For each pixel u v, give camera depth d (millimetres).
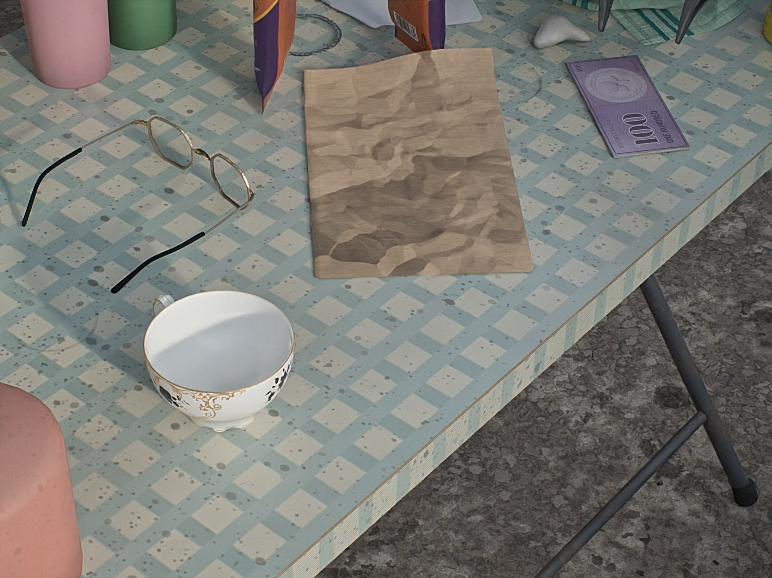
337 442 1114
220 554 1040
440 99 1412
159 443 1111
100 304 1215
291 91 1424
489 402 1162
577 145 1371
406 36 1465
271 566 1034
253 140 1370
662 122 1392
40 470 941
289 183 1327
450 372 1167
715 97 1426
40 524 949
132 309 1211
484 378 1162
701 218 1328
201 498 1075
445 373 1166
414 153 1356
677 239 1307
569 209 1307
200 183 1325
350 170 1337
